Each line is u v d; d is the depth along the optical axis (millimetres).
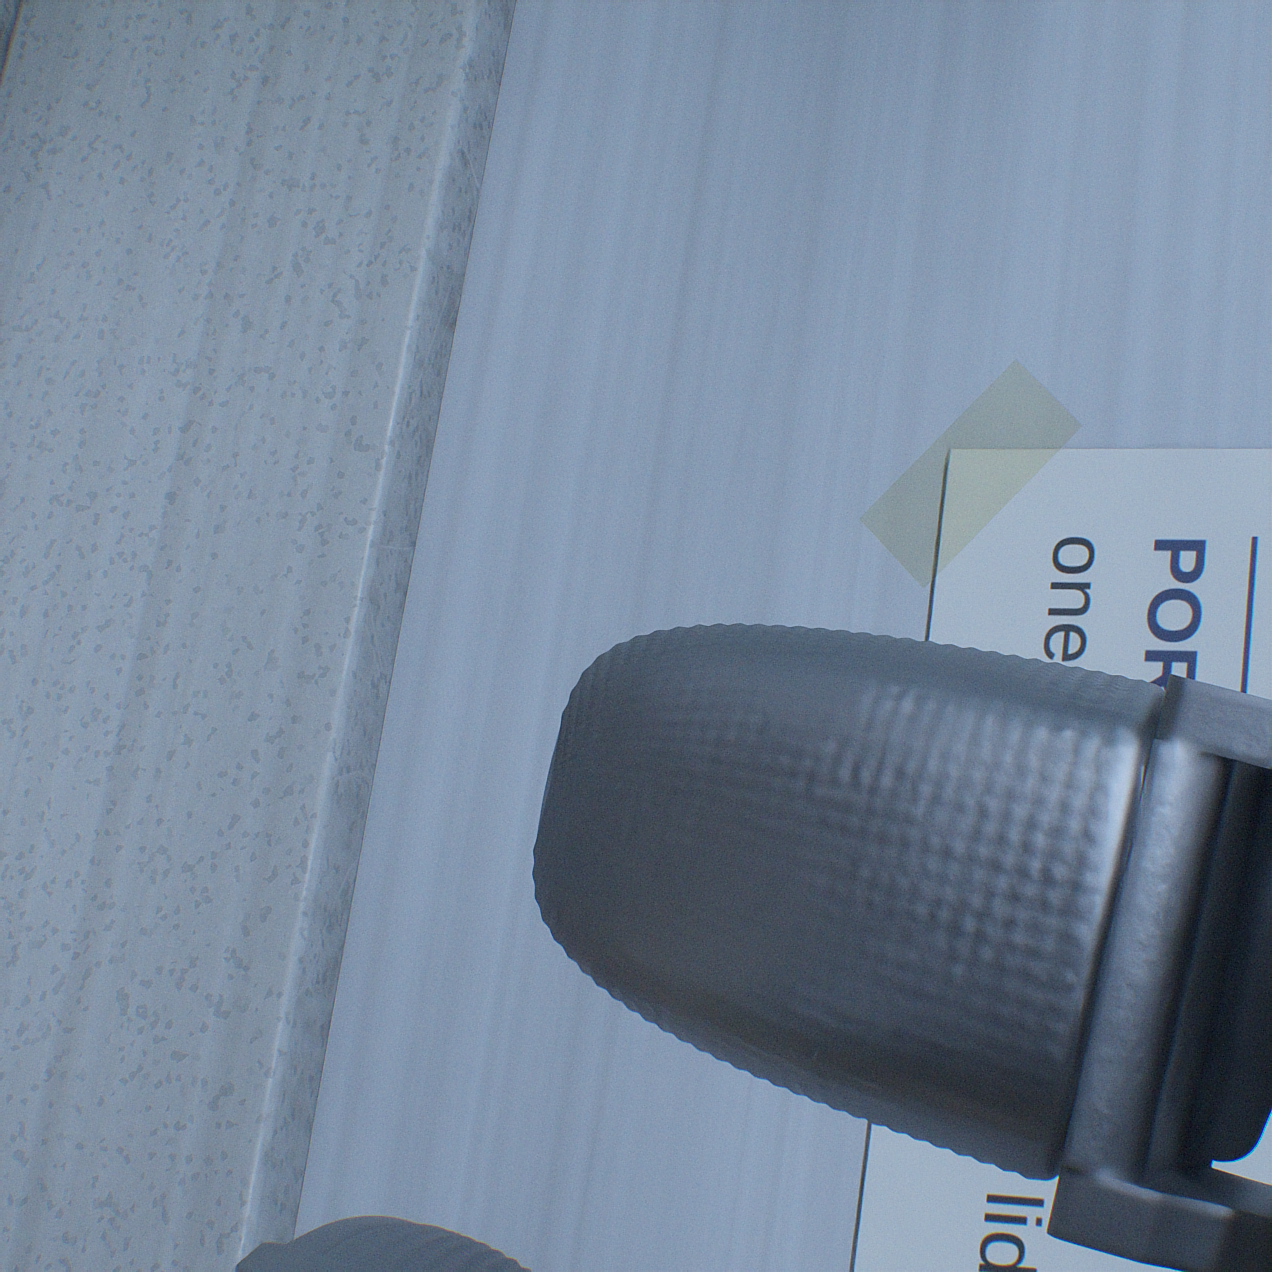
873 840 138
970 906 136
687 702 143
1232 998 146
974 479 431
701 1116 411
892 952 137
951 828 136
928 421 439
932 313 446
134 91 499
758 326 456
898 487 437
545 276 474
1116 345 433
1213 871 137
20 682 461
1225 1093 146
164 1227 416
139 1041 429
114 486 468
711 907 141
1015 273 443
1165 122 444
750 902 140
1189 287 432
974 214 450
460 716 449
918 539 433
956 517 429
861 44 469
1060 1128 136
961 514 429
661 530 449
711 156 471
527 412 466
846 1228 398
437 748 449
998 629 420
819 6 475
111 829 444
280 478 457
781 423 448
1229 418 422
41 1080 432
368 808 447
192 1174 417
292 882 429
